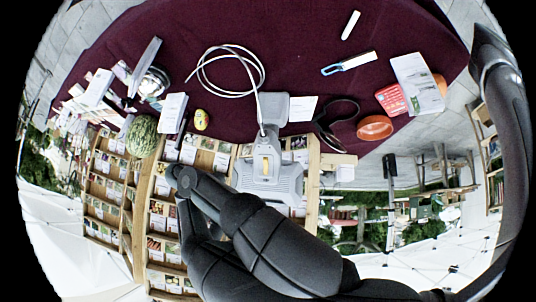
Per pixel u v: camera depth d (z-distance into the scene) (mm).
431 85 157
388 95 290
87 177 514
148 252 451
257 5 166
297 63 276
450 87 740
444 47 122
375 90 302
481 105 524
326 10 161
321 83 319
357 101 352
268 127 352
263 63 284
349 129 492
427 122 1341
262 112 354
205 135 665
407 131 1646
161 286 408
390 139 1945
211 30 208
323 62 263
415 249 1850
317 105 398
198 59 272
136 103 419
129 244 503
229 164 742
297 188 329
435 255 1549
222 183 85
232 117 501
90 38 429
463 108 845
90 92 205
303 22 189
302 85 335
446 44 114
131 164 723
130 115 486
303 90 350
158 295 365
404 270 1347
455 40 96
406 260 1406
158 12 147
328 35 205
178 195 102
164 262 475
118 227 615
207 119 478
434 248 1712
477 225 1104
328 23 183
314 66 277
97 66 207
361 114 402
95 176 560
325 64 267
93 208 526
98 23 358
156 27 176
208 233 76
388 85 275
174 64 278
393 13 126
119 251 527
